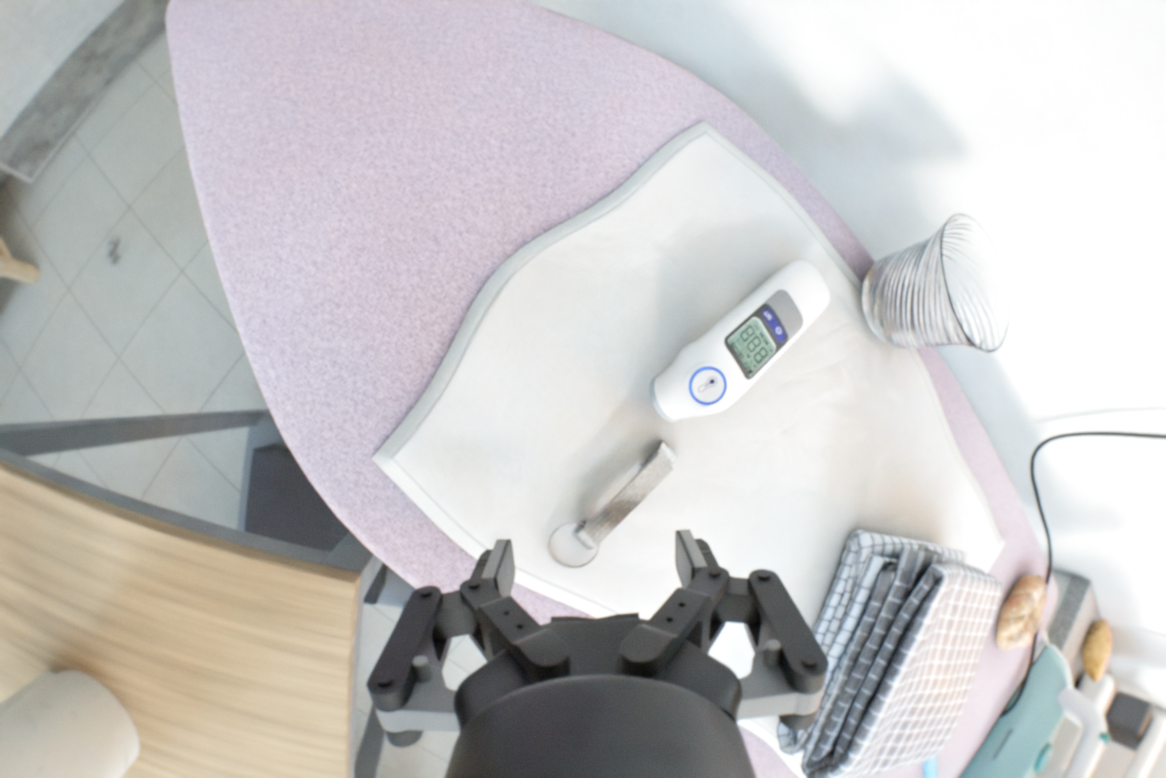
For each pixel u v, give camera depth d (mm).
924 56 234
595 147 251
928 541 309
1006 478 344
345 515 215
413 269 226
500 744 72
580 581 240
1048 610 381
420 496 222
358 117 219
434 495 224
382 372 221
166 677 210
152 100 872
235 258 203
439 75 231
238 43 200
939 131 271
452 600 162
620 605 245
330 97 215
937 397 313
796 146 392
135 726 198
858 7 239
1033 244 272
